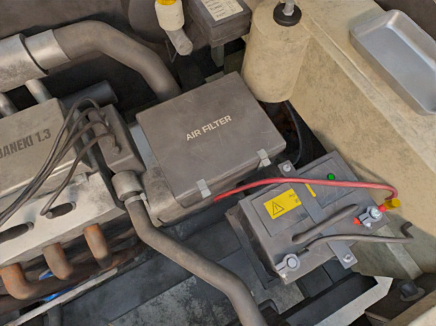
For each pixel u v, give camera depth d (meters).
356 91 0.463
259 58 0.560
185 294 1.040
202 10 0.639
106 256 0.526
